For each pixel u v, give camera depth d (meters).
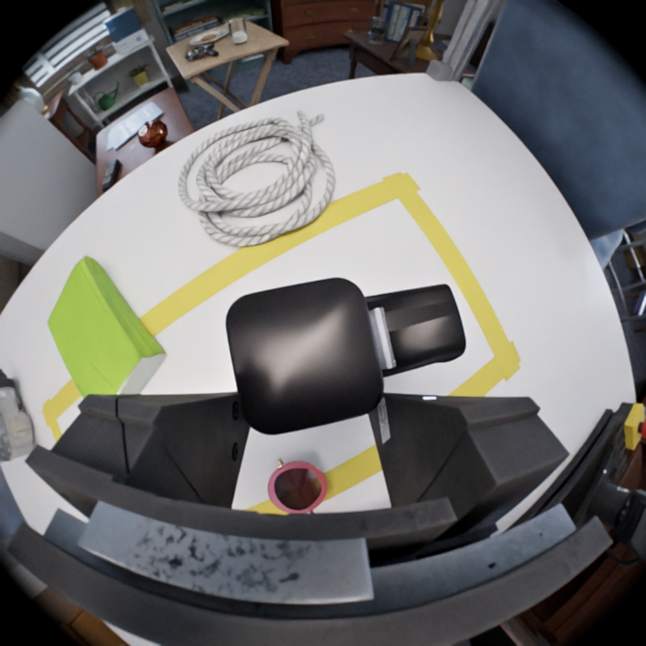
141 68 0.789
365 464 0.235
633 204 0.187
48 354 0.222
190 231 0.252
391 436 0.090
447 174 0.280
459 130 0.296
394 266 0.259
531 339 0.260
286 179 0.253
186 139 0.268
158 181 0.258
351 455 0.235
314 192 0.264
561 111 0.214
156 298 0.242
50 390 0.216
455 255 0.265
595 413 0.256
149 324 0.238
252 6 0.740
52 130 0.384
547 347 0.261
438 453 0.053
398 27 0.492
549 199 0.294
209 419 0.067
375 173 0.272
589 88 0.129
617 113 0.115
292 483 0.209
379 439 0.106
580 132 0.208
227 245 0.252
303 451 0.233
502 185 0.286
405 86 0.304
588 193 0.276
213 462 0.067
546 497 0.226
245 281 0.249
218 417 0.075
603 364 0.267
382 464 0.098
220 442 0.075
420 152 0.282
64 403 0.217
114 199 0.252
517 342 0.259
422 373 0.248
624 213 0.216
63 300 0.194
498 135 0.304
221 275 0.248
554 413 0.252
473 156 0.289
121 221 0.249
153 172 0.260
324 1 0.734
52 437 0.208
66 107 0.627
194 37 0.420
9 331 0.216
